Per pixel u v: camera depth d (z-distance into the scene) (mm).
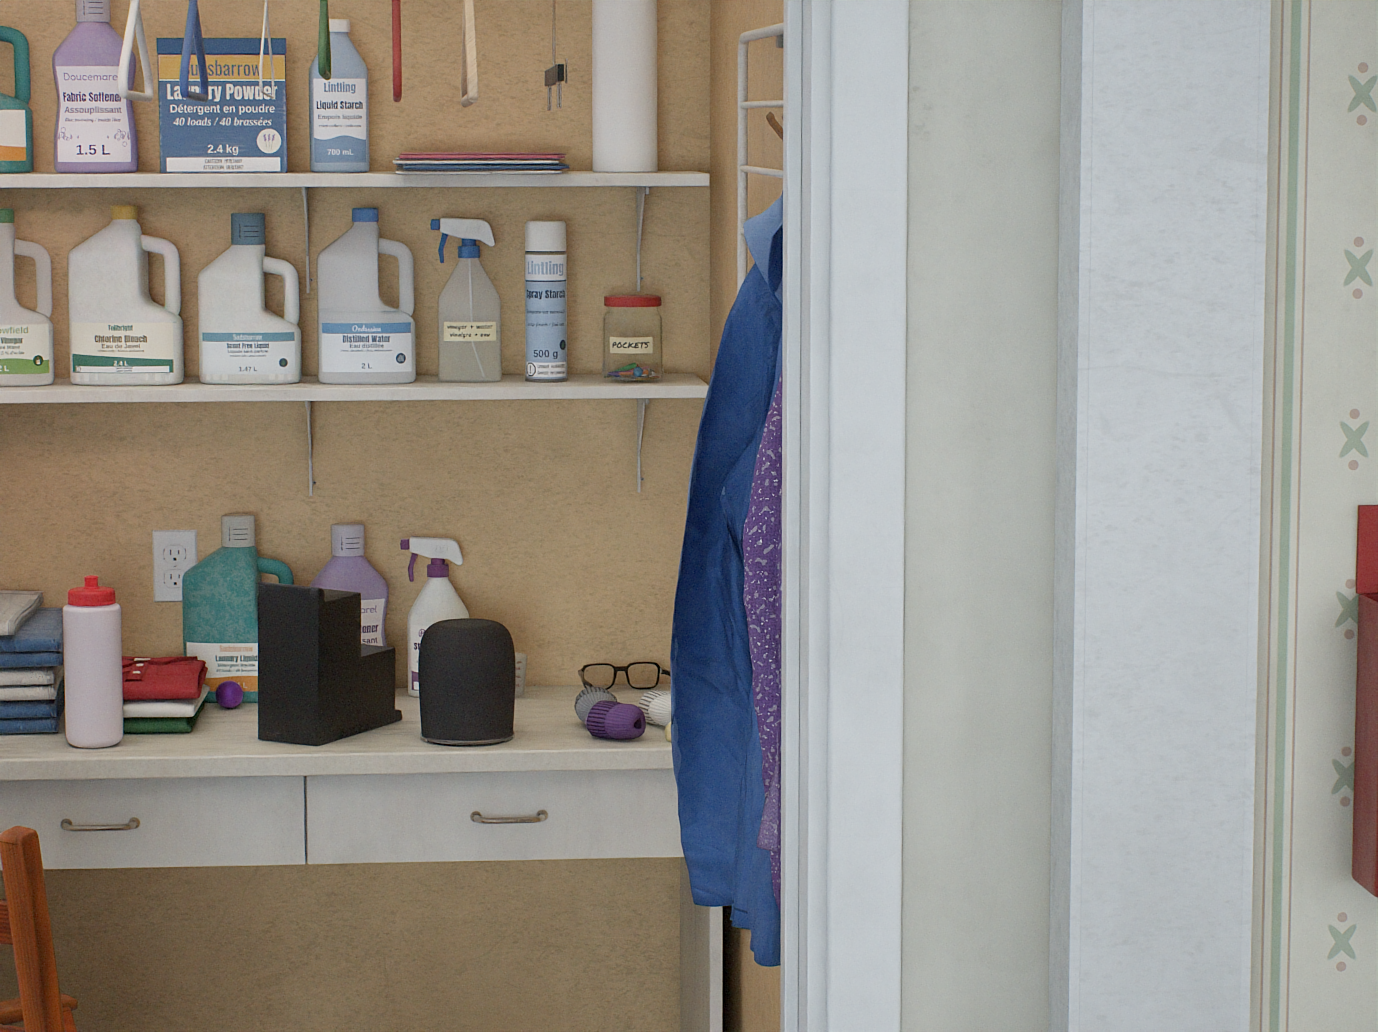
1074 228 2375
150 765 4693
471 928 5323
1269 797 2527
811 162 2439
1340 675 2520
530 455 5239
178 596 5212
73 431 5172
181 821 4737
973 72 2440
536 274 5036
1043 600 2493
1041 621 2495
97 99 4949
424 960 5323
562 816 4784
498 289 5203
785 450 2522
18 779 4679
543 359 5049
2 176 4870
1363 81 2466
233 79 4957
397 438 5217
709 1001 4847
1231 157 2363
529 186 4941
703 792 3774
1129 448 2382
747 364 3656
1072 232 2381
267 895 5287
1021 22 2439
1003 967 2525
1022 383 2471
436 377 5156
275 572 5132
